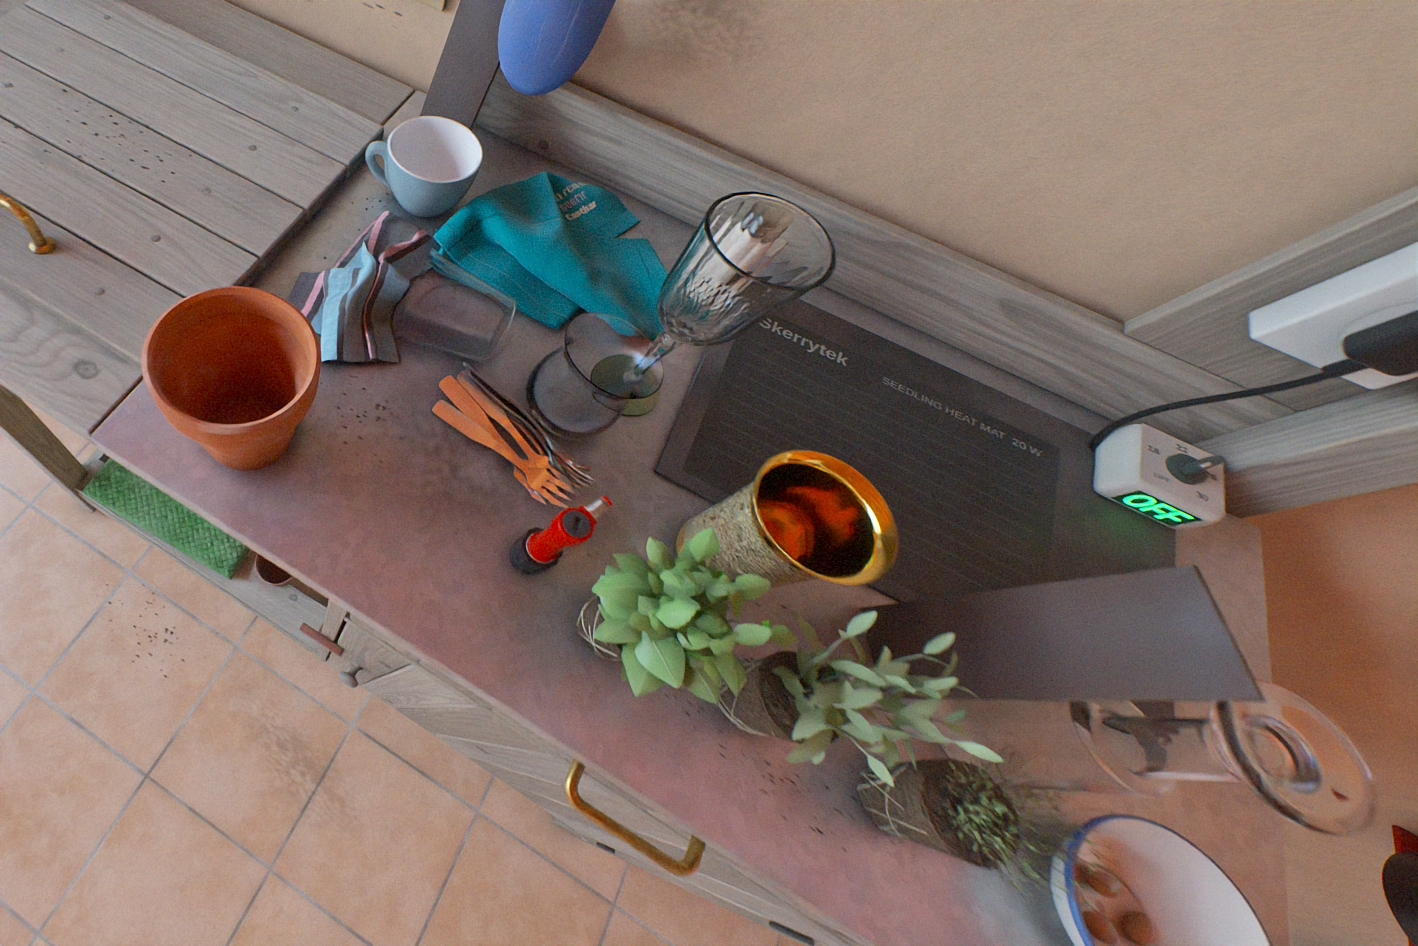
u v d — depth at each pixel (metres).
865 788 0.378
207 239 0.515
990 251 0.502
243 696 1.219
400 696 0.862
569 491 0.439
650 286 0.542
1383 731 0.647
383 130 0.593
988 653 0.359
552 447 0.455
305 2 0.661
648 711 0.396
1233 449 0.476
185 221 0.522
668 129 0.540
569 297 0.525
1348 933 0.941
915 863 0.370
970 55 0.420
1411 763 0.658
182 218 0.523
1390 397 0.409
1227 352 0.445
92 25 0.626
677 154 0.545
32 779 1.133
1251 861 0.383
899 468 0.481
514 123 0.606
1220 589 0.462
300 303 0.514
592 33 0.444
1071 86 0.406
